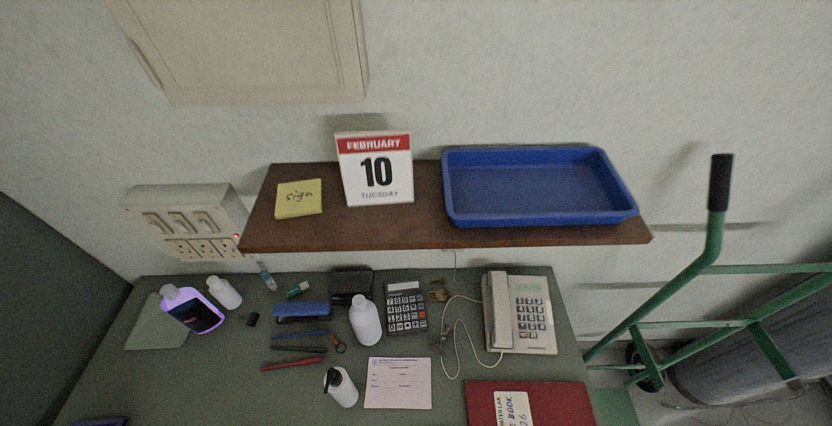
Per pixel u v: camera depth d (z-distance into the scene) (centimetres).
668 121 58.7
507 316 78.1
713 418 134.9
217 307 87.7
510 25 45.9
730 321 86.3
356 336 78.6
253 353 79.9
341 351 80.0
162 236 70.9
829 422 133.7
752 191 73.4
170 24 37.1
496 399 71.6
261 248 51.1
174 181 67.0
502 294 80.8
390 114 56.3
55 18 44.0
